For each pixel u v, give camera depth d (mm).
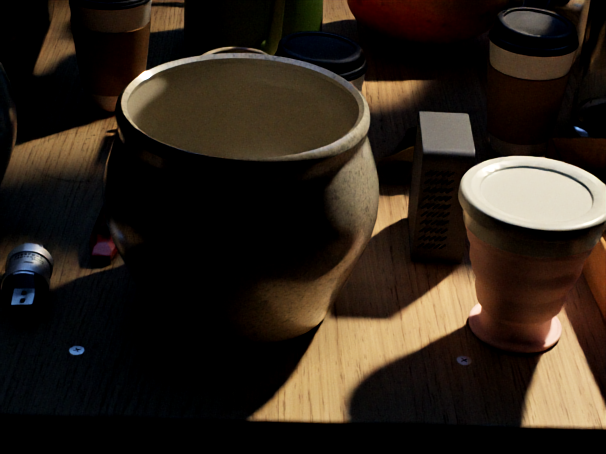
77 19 957
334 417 691
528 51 902
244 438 691
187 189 668
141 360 726
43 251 774
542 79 915
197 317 715
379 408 699
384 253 839
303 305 717
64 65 1073
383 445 695
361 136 695
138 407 690
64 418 682
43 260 769
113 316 762
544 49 901
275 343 739
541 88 919
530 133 942
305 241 681
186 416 686
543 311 734
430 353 745
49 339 739
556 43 903
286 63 770
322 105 770
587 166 925
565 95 1070
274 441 692
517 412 702
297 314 722
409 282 810
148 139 671
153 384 708
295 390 709
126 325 755
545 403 710
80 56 976
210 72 773
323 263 695
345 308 781
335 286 727
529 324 741
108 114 997
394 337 757
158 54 1103
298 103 783
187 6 1084
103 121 986
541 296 722
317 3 1080
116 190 701
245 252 673
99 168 920
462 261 835
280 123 803
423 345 752
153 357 729
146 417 684
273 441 692
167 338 745
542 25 923
